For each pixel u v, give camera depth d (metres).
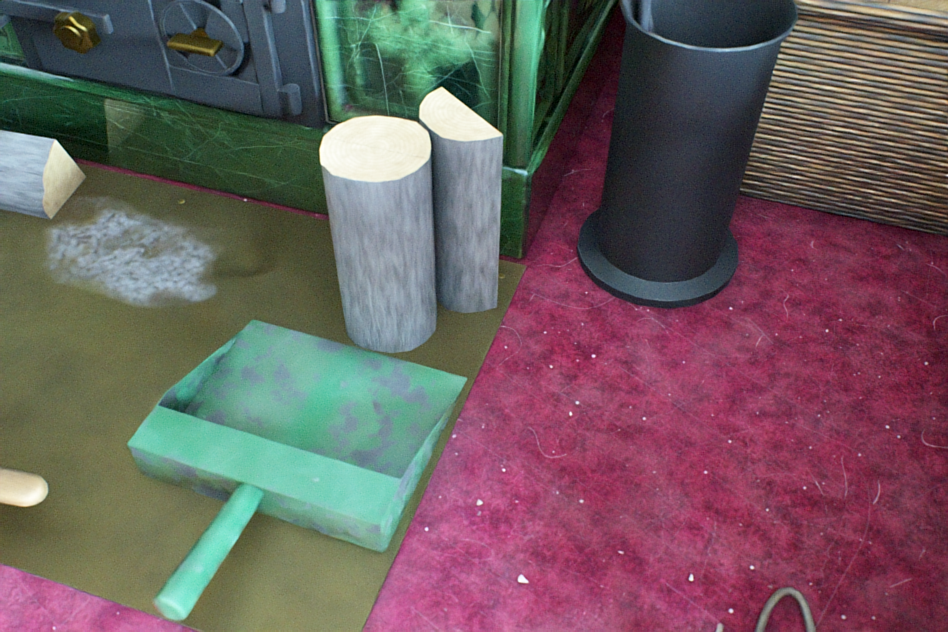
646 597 0.787
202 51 0.925
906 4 0.947
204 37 0.938
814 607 0.781
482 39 0.872
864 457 0.878
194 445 0.829
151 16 0.947
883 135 0.996
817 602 0.784
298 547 0.817
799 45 0.946
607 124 1.220
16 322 0.993
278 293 1.019
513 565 0.807
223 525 0.770
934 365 0.951
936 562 0.807
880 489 0.855
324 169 0.809
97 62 1.019
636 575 0.801
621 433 0.898
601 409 0.917
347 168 0.803
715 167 0.888
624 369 0.950
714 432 0.898
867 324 0.988
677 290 1.000
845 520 0.835
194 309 1.004
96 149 1.146
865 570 0.803
